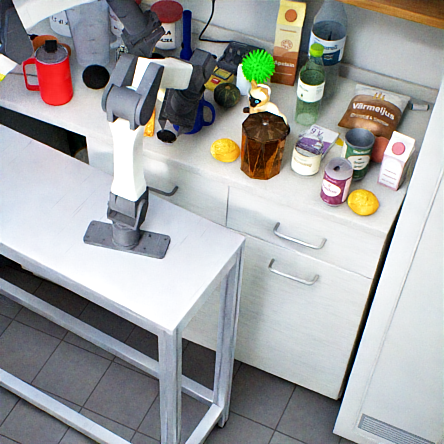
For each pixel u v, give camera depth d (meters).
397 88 2.286
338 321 2.330
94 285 1.868
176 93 1.947
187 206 2.258
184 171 2.161
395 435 2.470
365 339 2.205
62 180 2.075
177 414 2.123
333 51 2.151
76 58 2.369
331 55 2.160
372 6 1.923
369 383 2.337
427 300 1.992
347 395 2.432
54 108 2.233
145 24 1.993
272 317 2.454
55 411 2.524
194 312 1.879
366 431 2.527
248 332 2.566
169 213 2.011
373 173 2.100
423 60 2.209
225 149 2.096
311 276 2.240
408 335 2.115
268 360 2.630
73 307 2.946
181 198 2.244
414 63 2.227
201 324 2.651
